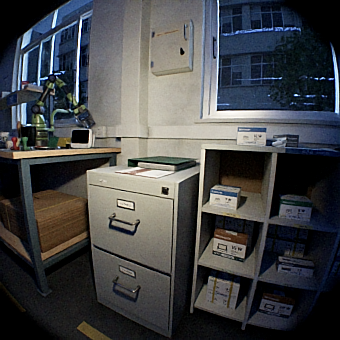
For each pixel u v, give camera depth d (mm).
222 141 1074
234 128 1012
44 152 846
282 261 700
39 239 946
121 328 743
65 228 1095
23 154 754
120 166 929
